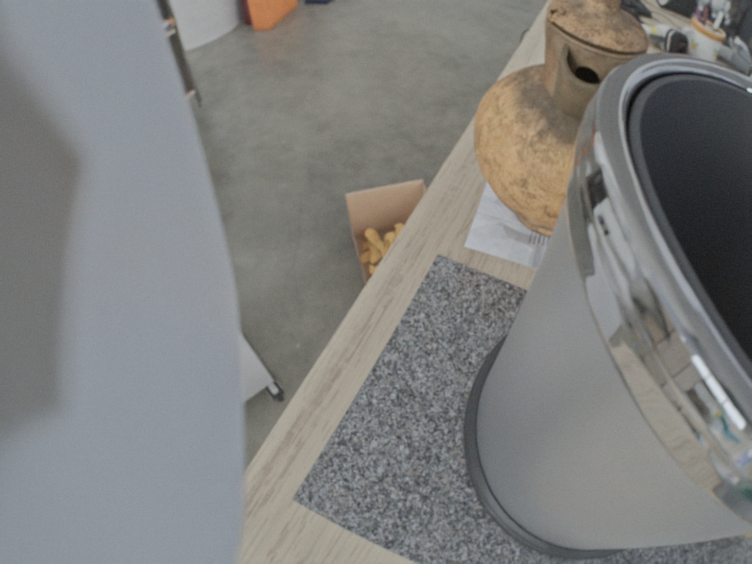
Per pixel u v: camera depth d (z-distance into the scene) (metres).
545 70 0.334
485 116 0.386
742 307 0.240
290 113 2.170
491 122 0.376
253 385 1.222
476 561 0.287
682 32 0.704
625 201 0.108
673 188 0.226
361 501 0.324
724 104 0.169
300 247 1.675
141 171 0.053
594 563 0.270
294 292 1.564
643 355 0.100
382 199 1.542
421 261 0.455
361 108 2.154
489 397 0.297
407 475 0.334
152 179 0.056
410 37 2.605
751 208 0.203
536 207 0.371
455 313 0.417
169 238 0.060
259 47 2.663
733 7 4.023
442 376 0.382
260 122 2.146
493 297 0.424
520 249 0.456
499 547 0.292
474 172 0.524
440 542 0.300
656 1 0.957
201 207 0.079
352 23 2.779
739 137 0.180
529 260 0.448
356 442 0.353
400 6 2.937
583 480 0.161
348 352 0.403
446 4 2.949
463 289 0.431
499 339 0.398
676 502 0.109
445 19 2.772
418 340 0.403
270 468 0.344
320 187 1.847
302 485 0.333
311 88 2.295
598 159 0.121
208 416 0.058
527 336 0.208
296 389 1.361
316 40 2.649
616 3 0.254
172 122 0.069
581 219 0.129
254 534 0.310
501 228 0.473
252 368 1.158
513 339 0.246
